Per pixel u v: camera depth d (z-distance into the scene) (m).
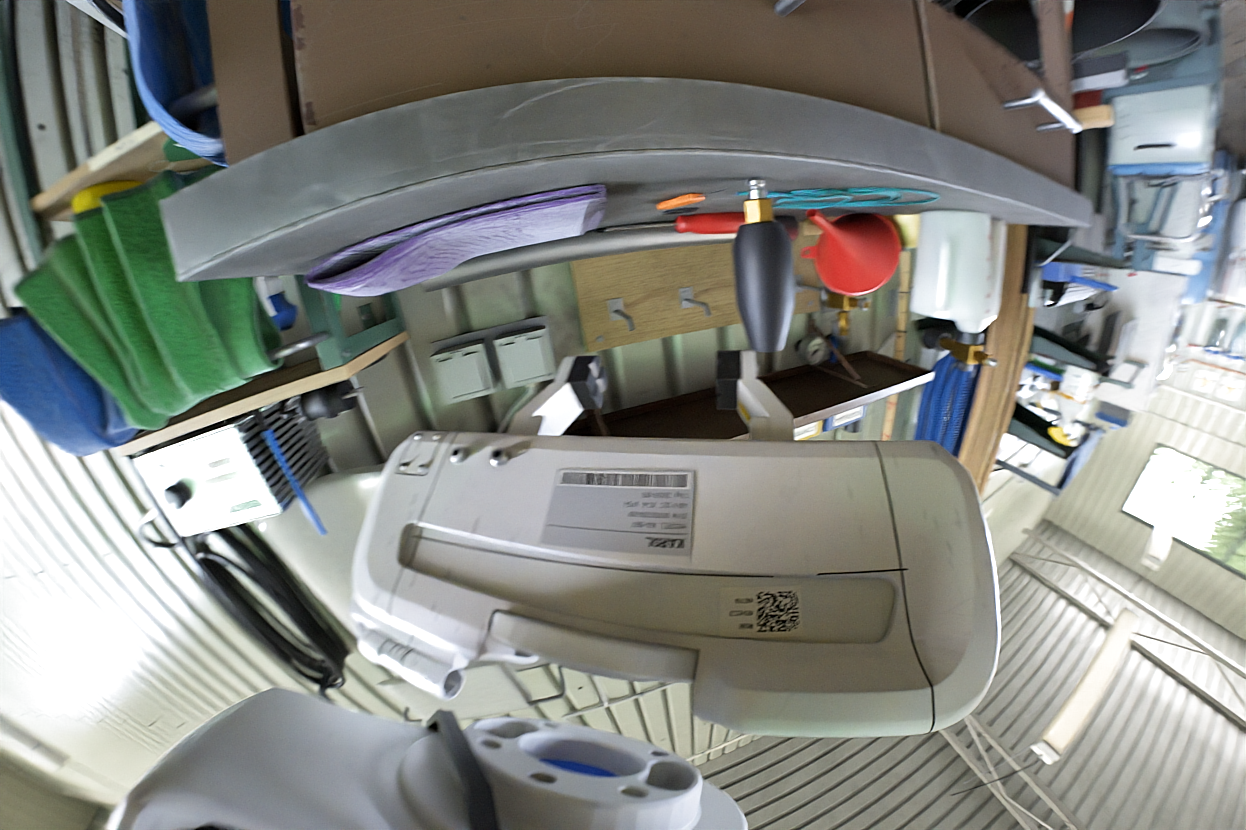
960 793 1.150
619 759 0.078
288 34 0.124
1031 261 0.536
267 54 0.086
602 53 0.125
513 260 0.400
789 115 0.138
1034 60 0.440
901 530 0.071
